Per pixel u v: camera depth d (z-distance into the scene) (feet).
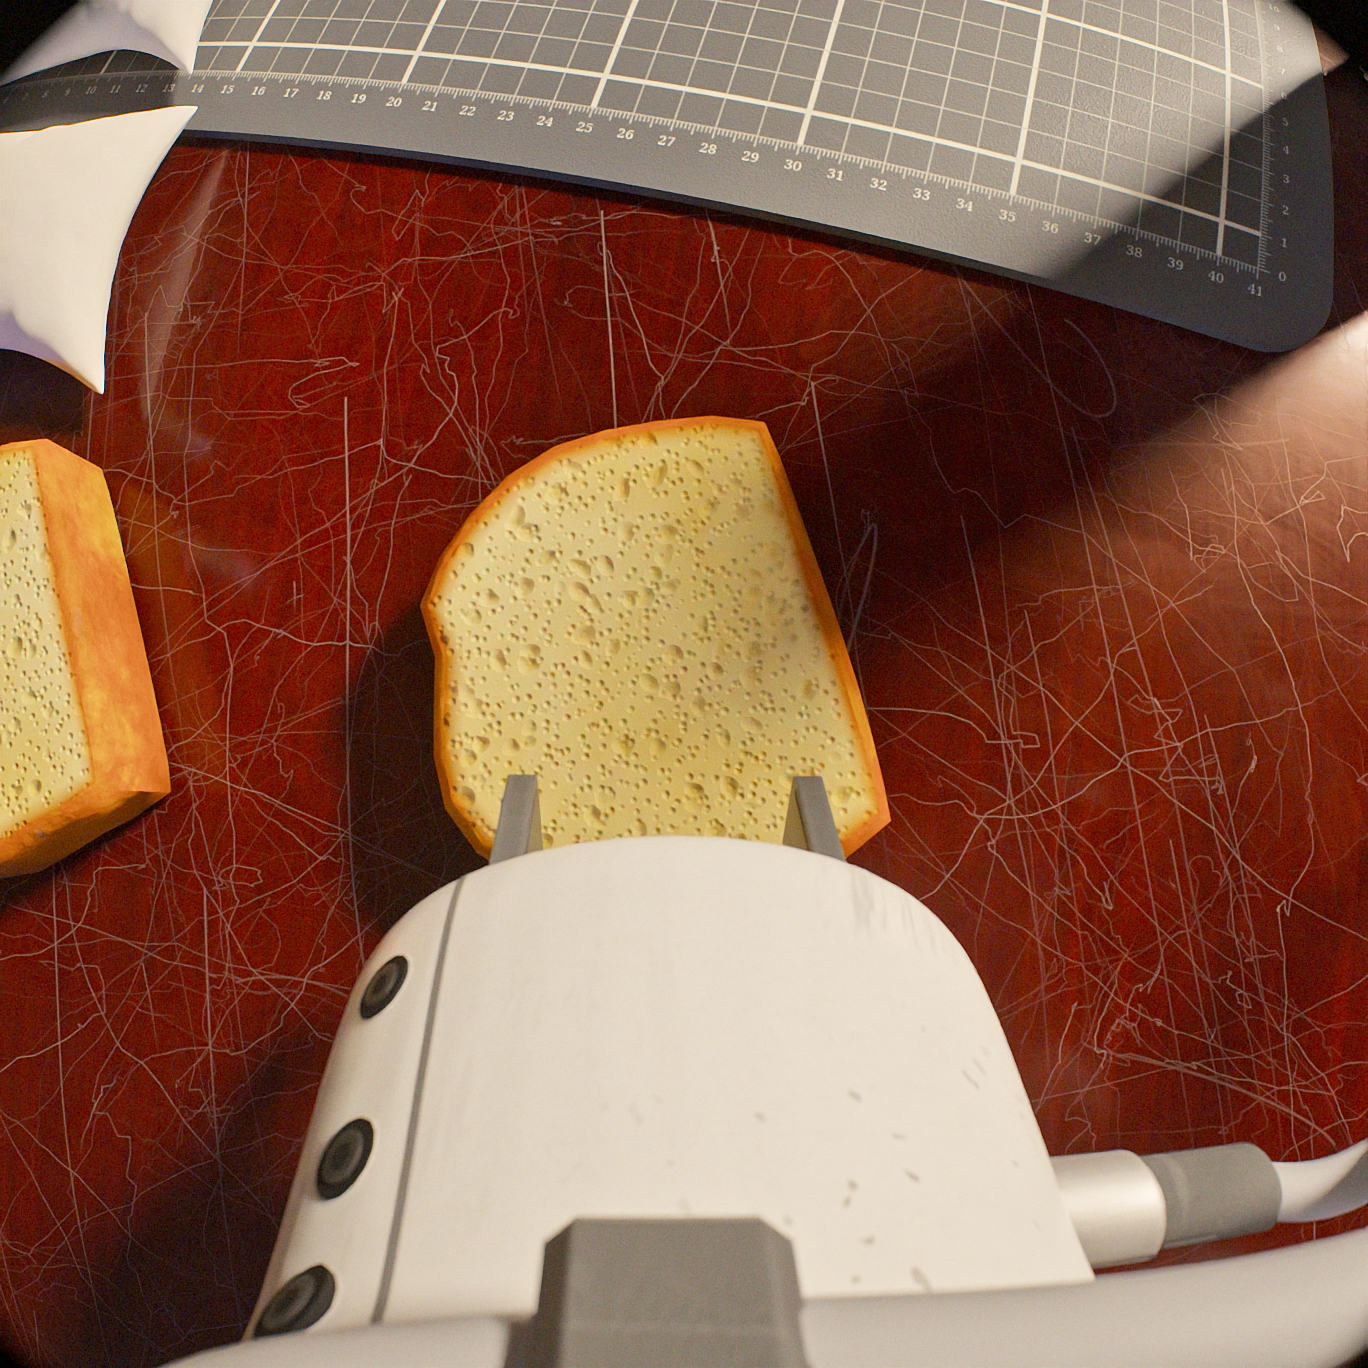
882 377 0.564
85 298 0.551
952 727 0.537
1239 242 0.553
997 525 0.550
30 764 0.486
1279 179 0.558
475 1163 0.189
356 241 0.596
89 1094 0.538
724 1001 0.222
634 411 0.570
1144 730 0.530
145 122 0.566
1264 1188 0.244
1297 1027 0.504
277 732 0.558
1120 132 0.567
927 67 0.580
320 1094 0.247
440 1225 0.178
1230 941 0.513
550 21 0.600
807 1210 0.177
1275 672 0.530
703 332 0.574
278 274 0.597
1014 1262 0.180
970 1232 0.183
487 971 0.237
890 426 0.560
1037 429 0.555
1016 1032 0.514
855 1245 0.172
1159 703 0.532
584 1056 0.208
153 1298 0.520
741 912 0.249
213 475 0.581
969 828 0.530
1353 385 0.548
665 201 0.587
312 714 0.558
